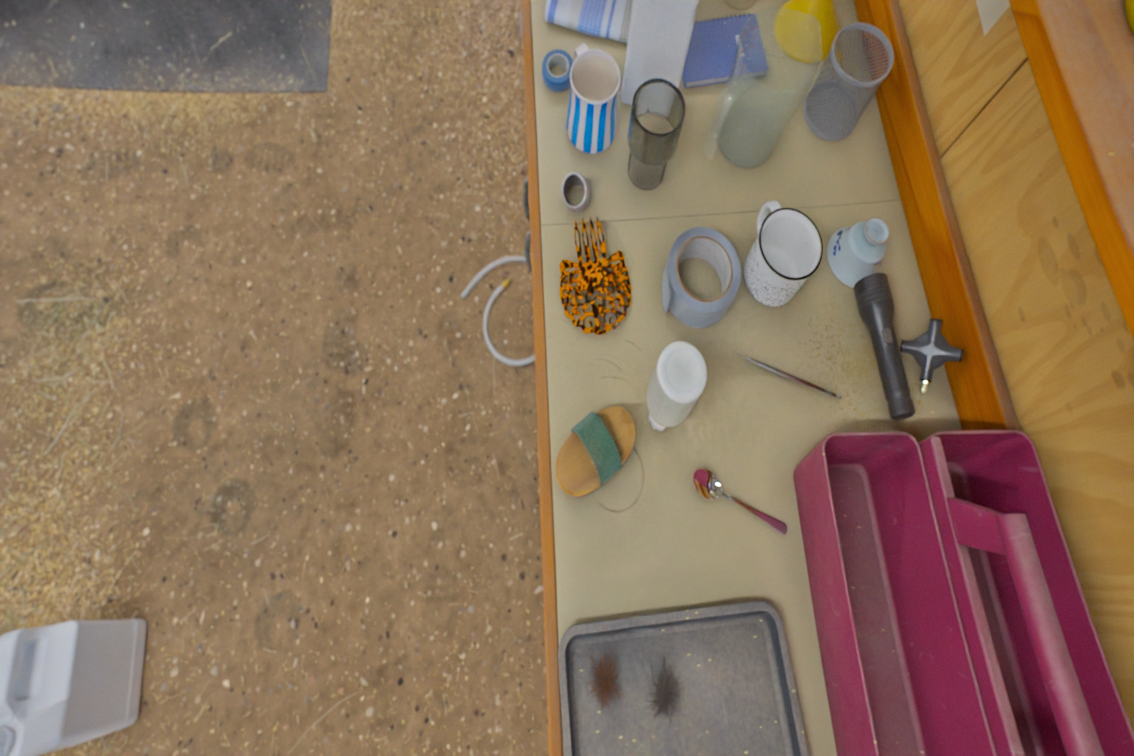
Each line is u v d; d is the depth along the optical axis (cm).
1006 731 56.3
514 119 196.0
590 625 67.2
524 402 166.7
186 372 167.5
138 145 189.1
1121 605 61.6
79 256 177.3
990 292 74.2
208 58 199.6
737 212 86.9
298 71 199.3
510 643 147.9
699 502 74.0
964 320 76.2
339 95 197.3
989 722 58.0
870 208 87.4
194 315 172.6
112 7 204.1
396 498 158.1
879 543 72.5
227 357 169.0
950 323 78.6
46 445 161.0
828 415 77.8
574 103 83.8
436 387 167.5
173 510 156.3
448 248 181.1
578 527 72.8
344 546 154.2
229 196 184.6
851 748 62.1
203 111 193.7
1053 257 66.0
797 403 78.2
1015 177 70.4
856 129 91.6
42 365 167.4
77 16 202.3
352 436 162.9
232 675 145.1
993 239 73.5
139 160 187.5
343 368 168.7
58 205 182.0
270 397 165.8
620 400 77.8
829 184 88.6
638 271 83.7
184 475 159.0
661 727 66.2
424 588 151.5
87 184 184.4
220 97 195.8
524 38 95.9
